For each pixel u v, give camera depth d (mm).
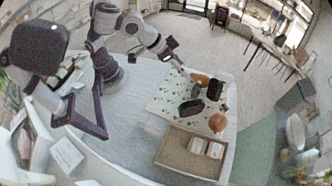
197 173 310
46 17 744
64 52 70
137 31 155
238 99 1325
